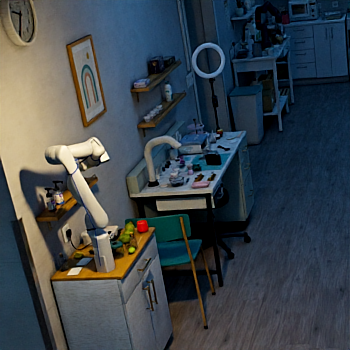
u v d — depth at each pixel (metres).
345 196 6.694
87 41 4.478
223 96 8.179
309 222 6.241
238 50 8.841
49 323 3.875
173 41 6.320
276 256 5.705
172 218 4.502
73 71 4.266
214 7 7.827
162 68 5.678
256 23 8.893
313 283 5.228
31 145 3.758
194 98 6.928
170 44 6.229
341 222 6.163
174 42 6.348
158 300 4.429
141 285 4.144
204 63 8.069
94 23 4.628
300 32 10.657
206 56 8.032
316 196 6.777
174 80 6.305
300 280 5.293
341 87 10.625
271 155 8.065
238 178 6.013
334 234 5.957
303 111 9.632
